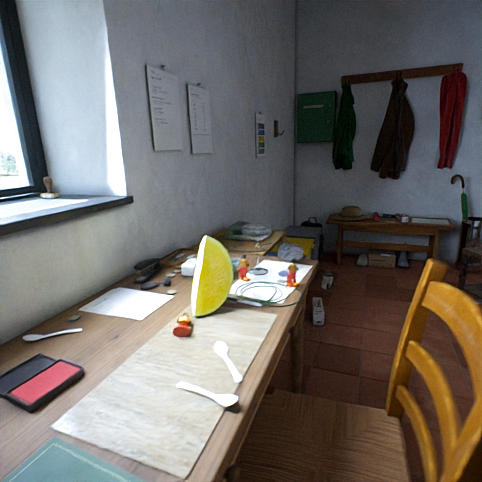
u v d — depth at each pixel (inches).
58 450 18.00
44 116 46.85
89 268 39.76
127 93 43.81
